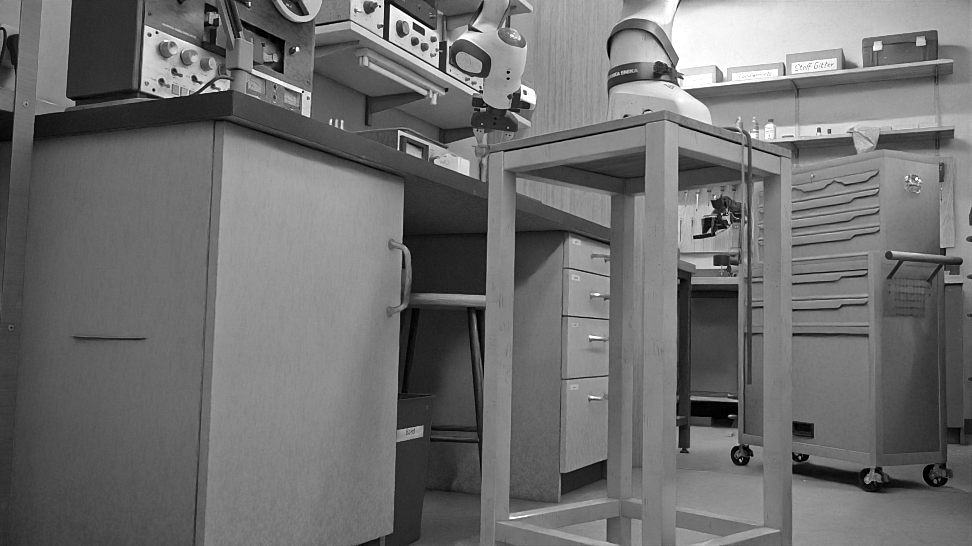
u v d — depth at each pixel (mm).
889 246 2874
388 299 1684
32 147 1416
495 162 1610
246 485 1330
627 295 1828
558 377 2509
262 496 1361
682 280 3715
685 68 5402
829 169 3093
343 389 1552
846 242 3018
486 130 3161
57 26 1824
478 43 2090
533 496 2513
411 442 1929
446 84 2659
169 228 1327
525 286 2576
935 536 2162
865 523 2300
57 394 1404
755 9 5457
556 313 2527
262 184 1371
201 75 1622
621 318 1817
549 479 2496
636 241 3282
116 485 1332
